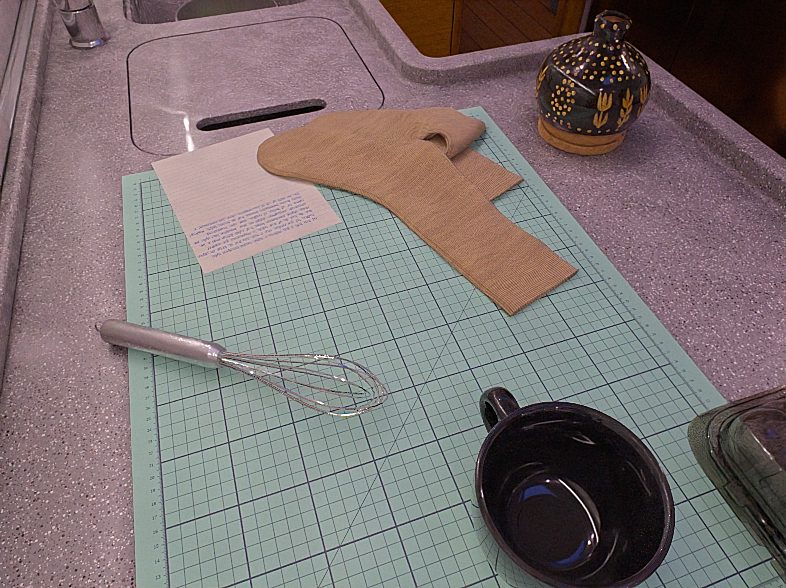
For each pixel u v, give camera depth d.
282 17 0.917
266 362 0.469
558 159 0.658
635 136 0.688
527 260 0.534
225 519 0.384
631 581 0.286
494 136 0.684
